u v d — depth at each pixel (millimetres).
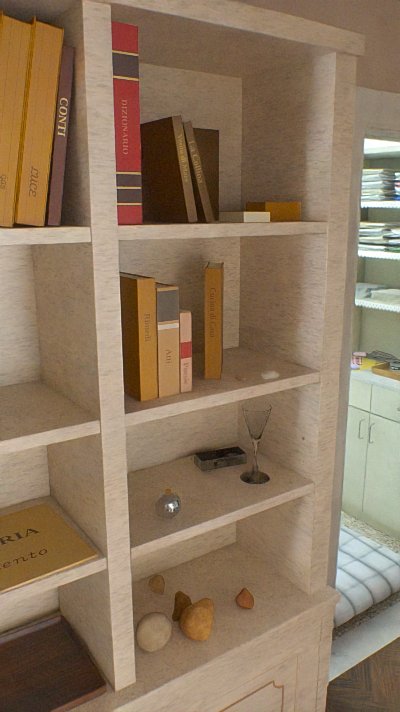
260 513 1652
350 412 3338
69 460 1234
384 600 2739
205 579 1595
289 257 1404
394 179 3051
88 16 898
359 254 3279
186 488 1413
